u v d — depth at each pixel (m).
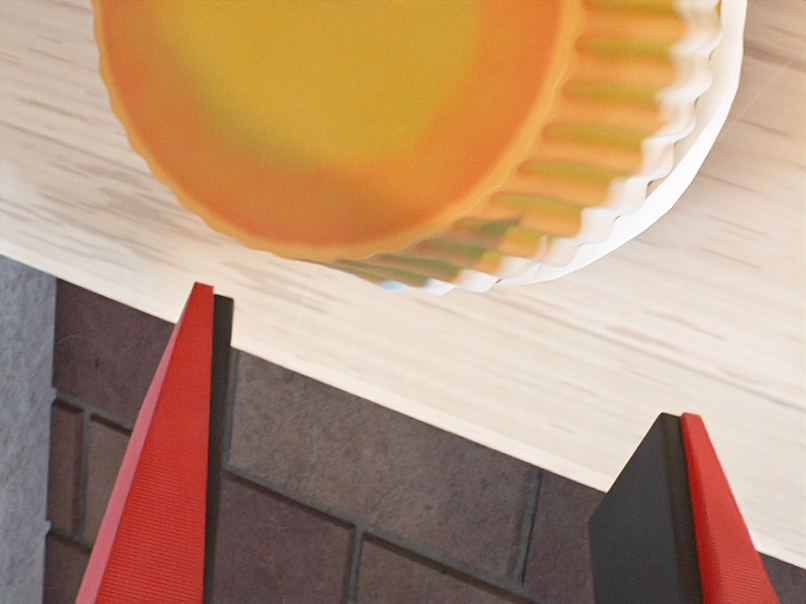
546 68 0.197
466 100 0.201
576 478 0.275
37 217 0.309
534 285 0.269
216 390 0.163
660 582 0.171
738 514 0.172
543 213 0.213
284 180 0.211
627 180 0.218
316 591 1.542
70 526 1.655
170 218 0.296
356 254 0.209
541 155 0.202
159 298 0.302
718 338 0.257
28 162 0.306
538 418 0.275
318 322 0.288
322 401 1.482
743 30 0.243
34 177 0.307
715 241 0.253
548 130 0.200
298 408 1.495
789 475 0.258
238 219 0.214
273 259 0.289
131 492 0.148
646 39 0.207
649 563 0.174
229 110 0.213
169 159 0.217
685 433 0.179
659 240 0.257
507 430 0.278
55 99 0.300
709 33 0.214
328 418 1.484
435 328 0.279
